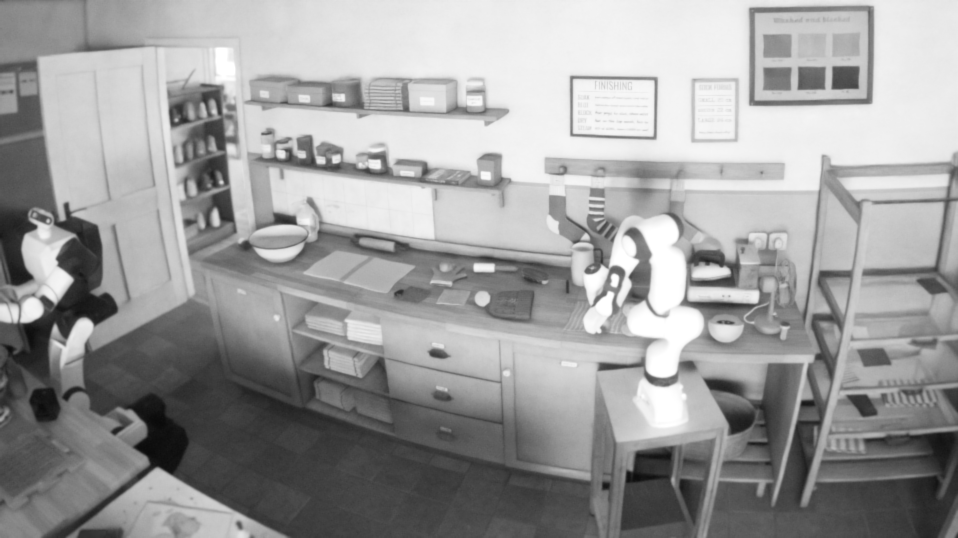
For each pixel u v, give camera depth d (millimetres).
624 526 1561
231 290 2489
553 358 1984
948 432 1794
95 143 2951
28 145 3159
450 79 2760
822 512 1639
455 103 2706
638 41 2478
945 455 1736
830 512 1628
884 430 1608
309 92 2812
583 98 2558
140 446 1842
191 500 1096
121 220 3070
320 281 2419
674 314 1596
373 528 1751
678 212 2385
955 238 2048
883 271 2161
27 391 1333
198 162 4835
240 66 3183
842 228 2223
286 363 2403
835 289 2043
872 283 2032
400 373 2195
